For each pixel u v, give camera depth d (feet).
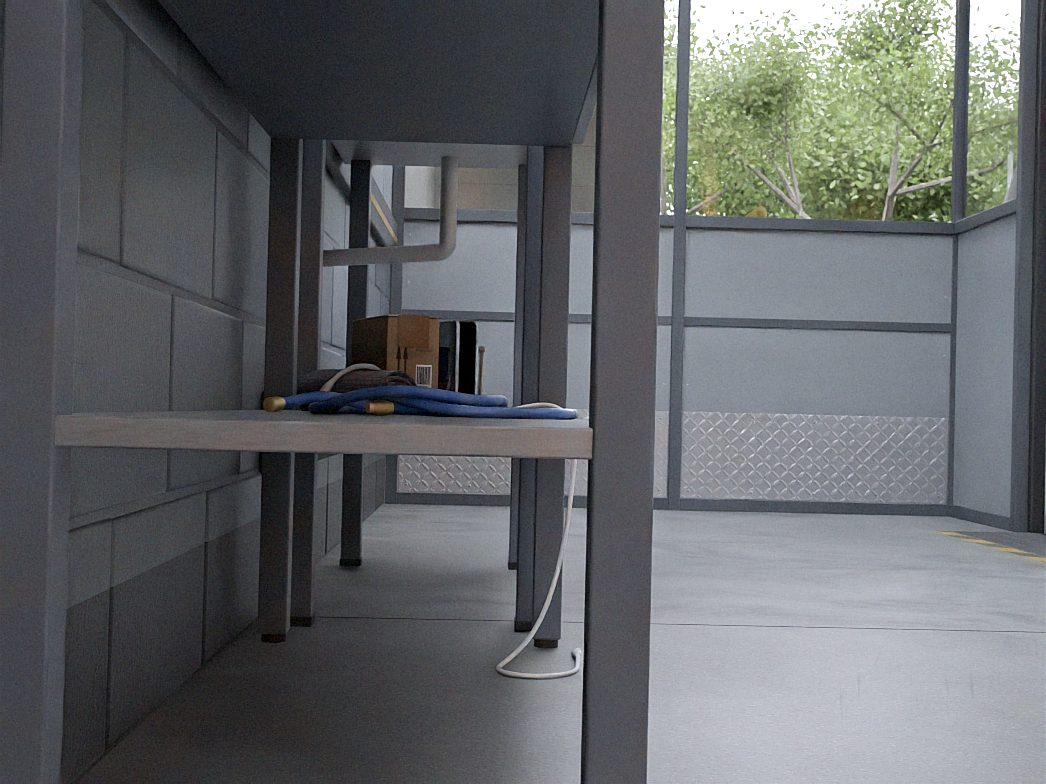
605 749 3.046
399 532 12.472
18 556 3.019
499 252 16.146
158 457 5.039
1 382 3.024
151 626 5.007
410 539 11.850
